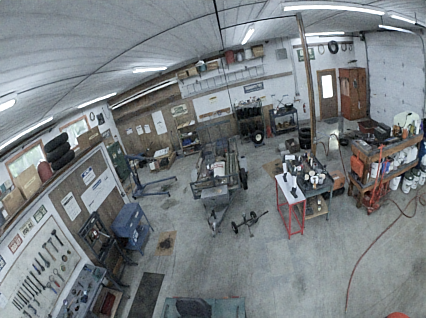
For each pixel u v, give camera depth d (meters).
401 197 2.257
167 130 8.076
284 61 6.430
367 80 5.363
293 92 6.879
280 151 5.888
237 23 2.890
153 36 2.093
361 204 2.659
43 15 0.505
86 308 1.575
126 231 3.294
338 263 2.108
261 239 3.214
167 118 7.852
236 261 2.954
